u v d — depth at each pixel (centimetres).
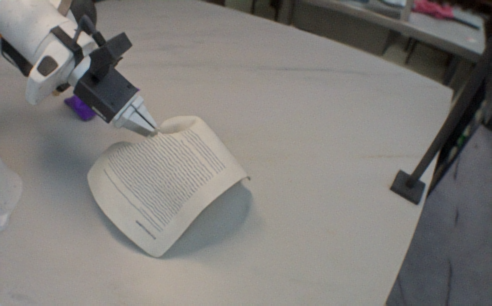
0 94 76.9
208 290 38.3
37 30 36.2
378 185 51.0
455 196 61.4
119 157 43.6
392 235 43.1
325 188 51.0
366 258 40.6
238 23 111.5
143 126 43.4
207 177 38.6
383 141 60.1
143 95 73.8
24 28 35.8
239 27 108.2
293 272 39.8
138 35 103.7
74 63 38.7
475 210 58.5
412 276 82.3
